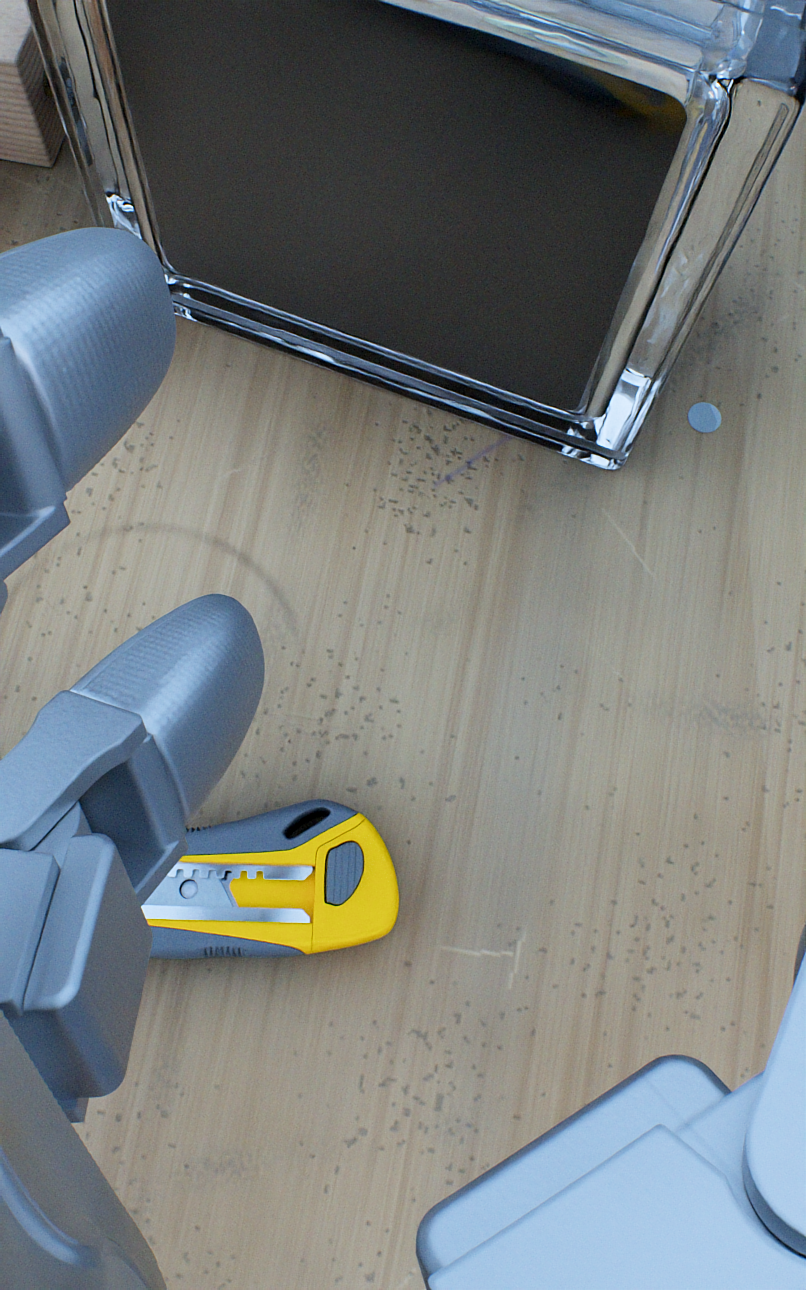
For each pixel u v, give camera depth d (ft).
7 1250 0.205
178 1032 0.922
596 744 1.000
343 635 1.020
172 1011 0.927
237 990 0.933
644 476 1.073
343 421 1.078
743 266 1.140
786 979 0.950
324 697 1.003
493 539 1.050
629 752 0.999
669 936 0.957
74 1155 0.322
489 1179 0.267
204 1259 0.875
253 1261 0.876
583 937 0.954
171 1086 0.911
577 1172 0.266
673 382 1.101
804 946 0.323
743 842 0.981
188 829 0.933
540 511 1.060
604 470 1.073
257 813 0.973
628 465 1.076
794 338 1.119
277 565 1.036
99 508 1.046
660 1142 0.257
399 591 1.033
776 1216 0.242
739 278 1.136
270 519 1.048
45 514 0.439
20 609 1.016
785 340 1.118
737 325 1.121
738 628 1.034
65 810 0.493
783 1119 0.257
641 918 0.960
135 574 1.029
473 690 1.010
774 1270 0.233
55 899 0.457
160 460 1.061
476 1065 0.923
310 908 0.917
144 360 0.465
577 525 1.057
